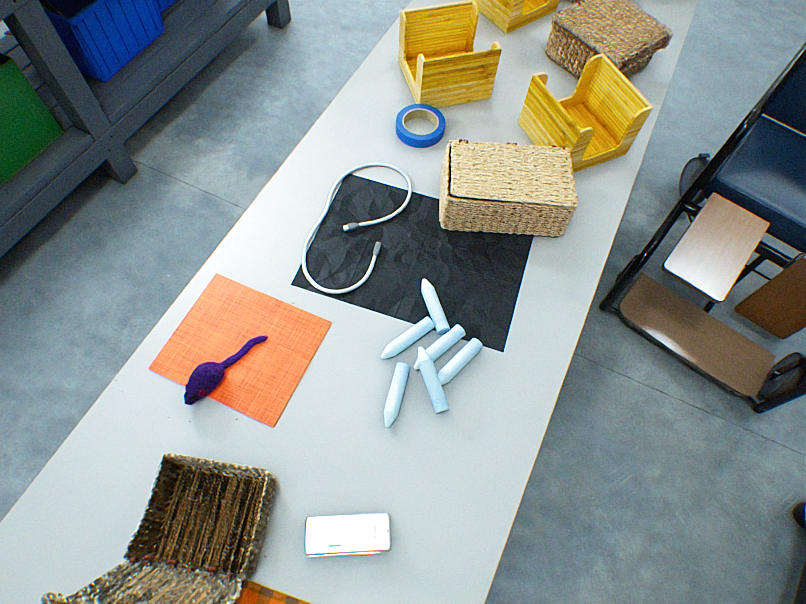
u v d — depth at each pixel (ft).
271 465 2.814
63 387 5.915
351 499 2.746
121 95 6.752
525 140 3.971
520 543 5.302
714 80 8.630
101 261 6.693
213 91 8.175
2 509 5.310
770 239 7.159
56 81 5.766
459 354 3.064
